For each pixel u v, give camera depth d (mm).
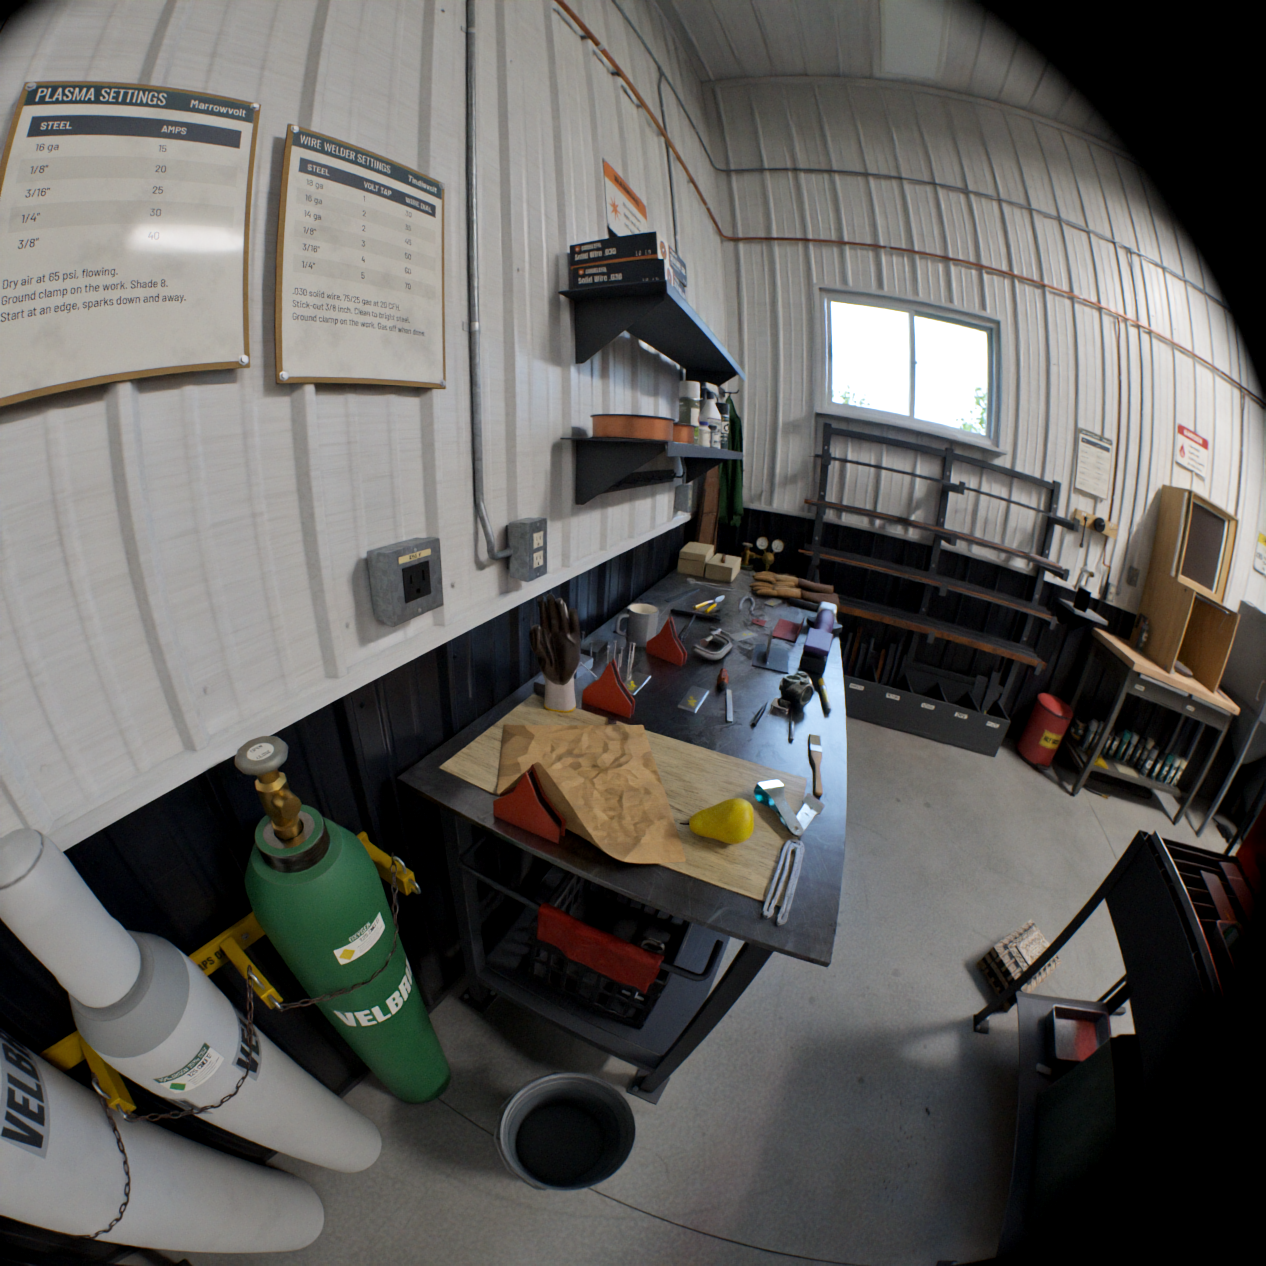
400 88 382
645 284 737
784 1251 317
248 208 323
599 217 913
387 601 635
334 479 577
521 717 918
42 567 302
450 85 438
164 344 324
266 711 560
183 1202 220
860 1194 376
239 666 524
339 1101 611
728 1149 632
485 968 1064
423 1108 818
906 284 1494
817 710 886
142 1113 380
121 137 166
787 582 1682
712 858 568
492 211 639
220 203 295
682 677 1051
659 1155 660
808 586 1638
